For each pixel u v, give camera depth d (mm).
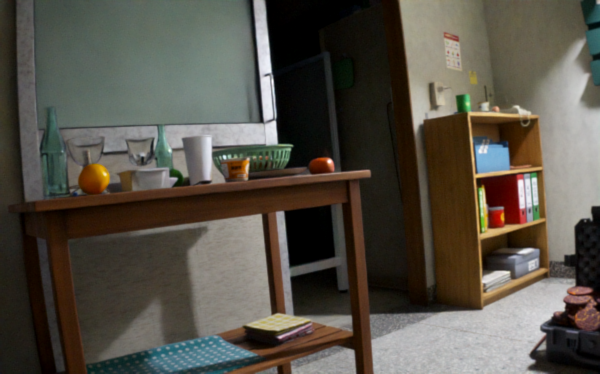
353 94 3116
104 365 1347
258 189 1284
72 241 1564
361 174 1449
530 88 2903
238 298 1925
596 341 1517
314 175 1348
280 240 2034
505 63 3018
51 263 972
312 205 1385
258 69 2002
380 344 2118
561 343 1624
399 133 2683
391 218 2964
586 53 2590
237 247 1930
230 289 1906
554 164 2831
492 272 2731
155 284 1730
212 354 1433
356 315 1478
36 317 1324
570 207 2773
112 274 1640
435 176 2598
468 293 2491
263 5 2017
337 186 1440
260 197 1287
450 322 2305
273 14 4886
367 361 1479
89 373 1304
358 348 1483
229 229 1912
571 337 1565
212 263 1865
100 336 1604
